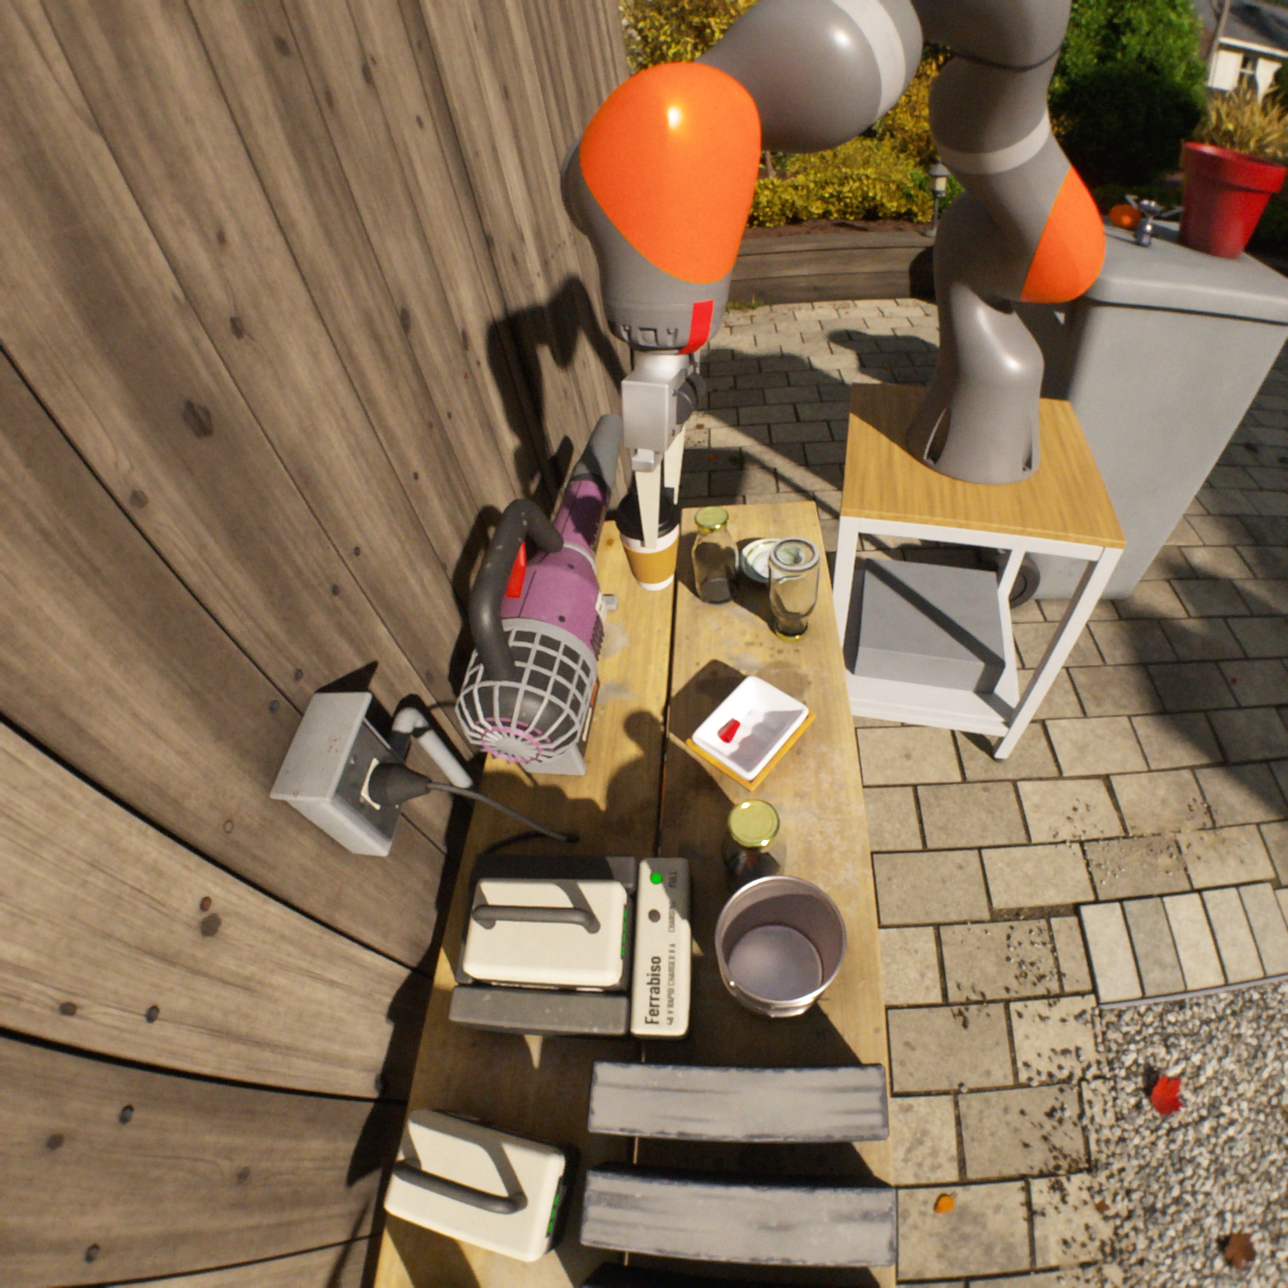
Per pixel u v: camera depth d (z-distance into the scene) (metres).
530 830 0.691
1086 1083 0.856
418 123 0.620
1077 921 1.043
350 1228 0.435
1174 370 0.969
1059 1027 0.931
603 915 0.505
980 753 1.319
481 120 0.763
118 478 0.304
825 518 1.924
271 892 0.426
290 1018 0.422
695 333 0.439
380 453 0.593
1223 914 0.958
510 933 0.506
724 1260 0.349
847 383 2.478
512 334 0.965
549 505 1.158
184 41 0.283
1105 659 1.408
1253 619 1.383
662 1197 0.382
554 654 0.605
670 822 0.670
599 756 0.740
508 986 0.530
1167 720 1.265
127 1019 0.283
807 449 2.189
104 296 0.278
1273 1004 0.825
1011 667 1.278
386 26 0.521
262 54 0.359
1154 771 1.198
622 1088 0.439
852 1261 0.332
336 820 0.458
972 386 0.830
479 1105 0.507
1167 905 1.006
